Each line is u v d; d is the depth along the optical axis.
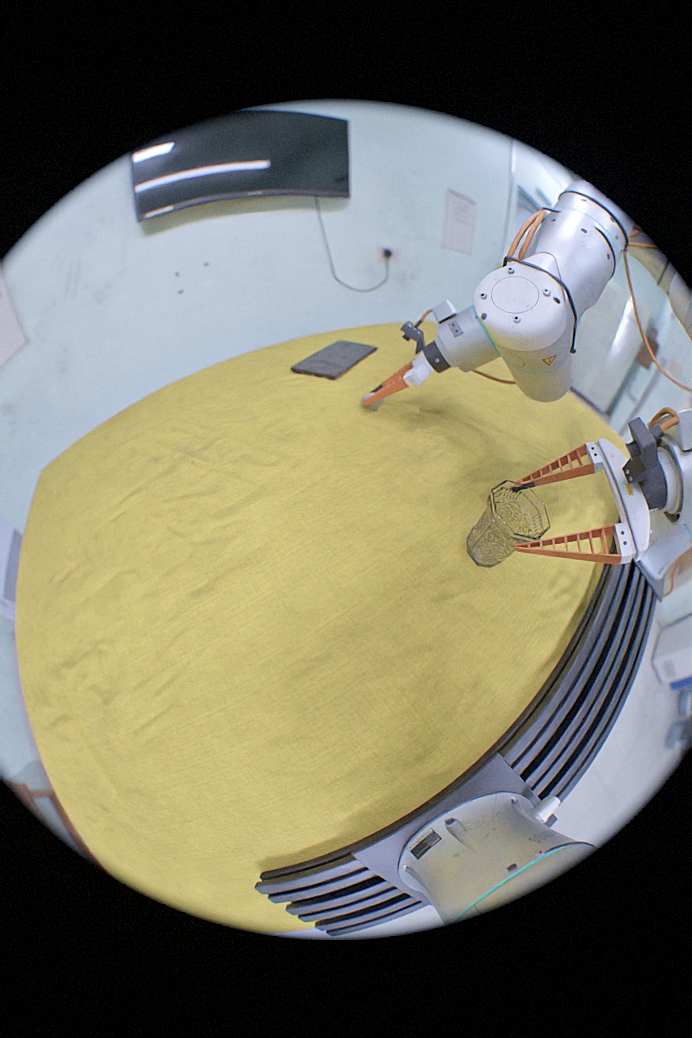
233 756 0.194
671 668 0.469
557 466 0.243
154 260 0.398
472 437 0.471
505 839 0.057
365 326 0.900
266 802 0.162
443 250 0.800
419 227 0.655
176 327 0.639
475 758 0.183
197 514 0.375
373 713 0.228
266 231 0.502
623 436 0.873
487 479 0.408
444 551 0.335
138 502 0.393
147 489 0.409
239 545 0.345
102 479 0.435
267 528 0.359
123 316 0.484
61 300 0.278
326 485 0.400
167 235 0.348
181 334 0.670
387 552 0.336
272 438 0.468
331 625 0.286
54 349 0.377
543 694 0.201
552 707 0.173
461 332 0.292
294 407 0.526
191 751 0.191
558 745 0.142
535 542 0.221
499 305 0.157
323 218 0.526
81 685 0.208
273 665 0.259
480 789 0.132
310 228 0.550
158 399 0.613
